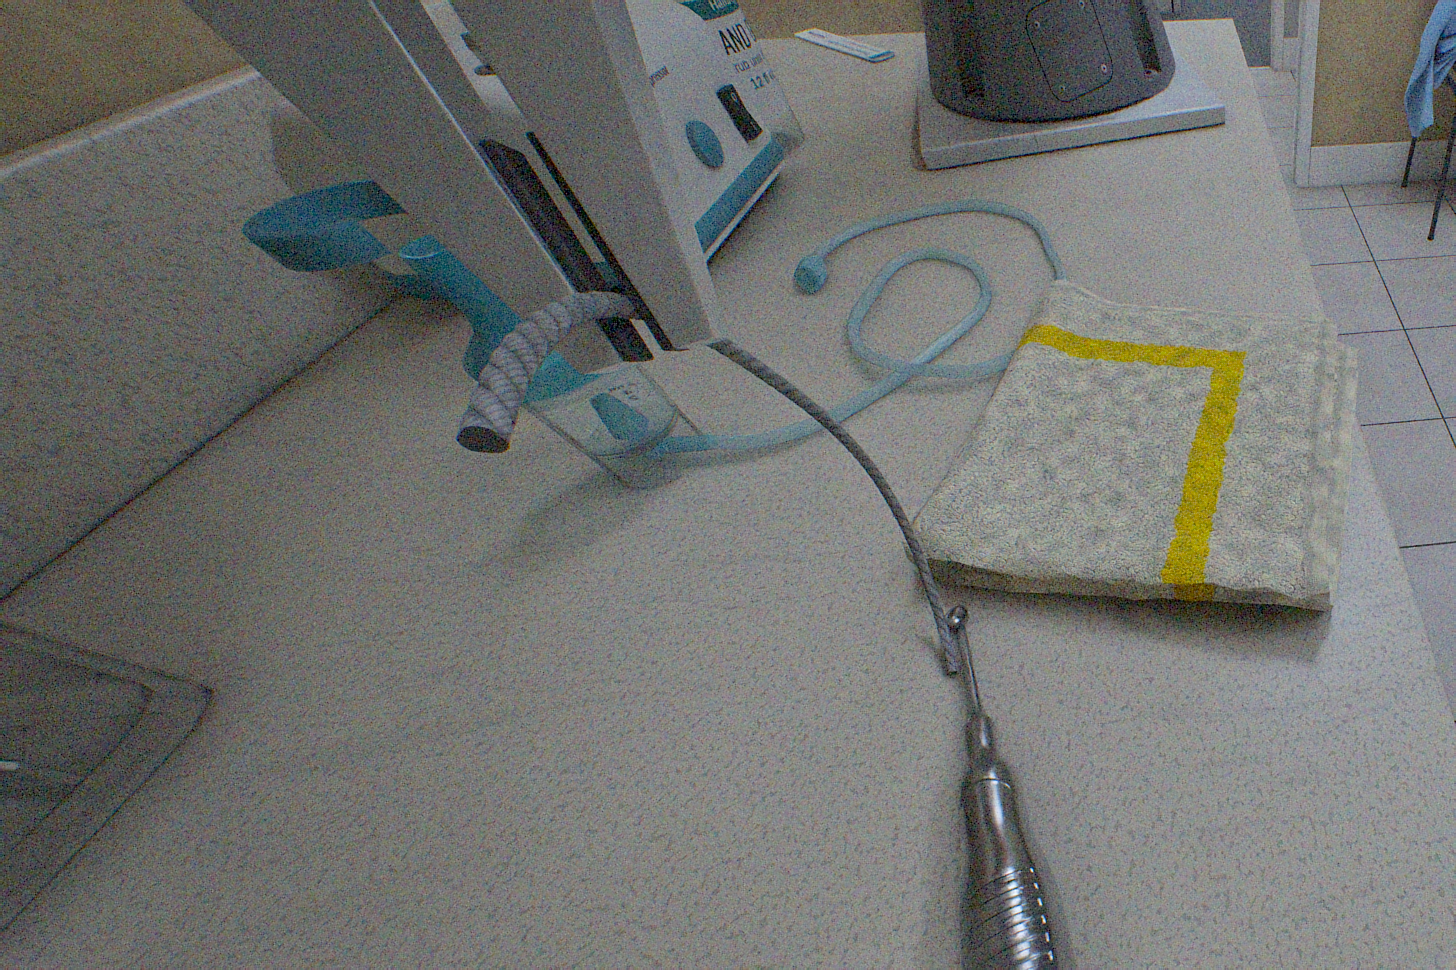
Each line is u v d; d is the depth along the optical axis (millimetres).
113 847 192
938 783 202
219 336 308
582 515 273
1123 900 181
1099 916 179
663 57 371
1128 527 243
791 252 410
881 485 204
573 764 207
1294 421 282
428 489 283
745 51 460
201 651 234
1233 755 207
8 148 267
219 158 313
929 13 489
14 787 204
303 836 194
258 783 204
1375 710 216
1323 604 228
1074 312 328
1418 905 180
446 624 240
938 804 198
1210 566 223
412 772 206
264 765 207
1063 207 446
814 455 295
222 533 268
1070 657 229
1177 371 305
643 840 192
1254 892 182
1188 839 191
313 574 255
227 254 313
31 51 274
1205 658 229
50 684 226
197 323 302
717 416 312
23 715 219
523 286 95
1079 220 434
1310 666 226
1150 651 230
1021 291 379
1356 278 2112
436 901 183
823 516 272
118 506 276
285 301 332
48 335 262
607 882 185
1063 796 199
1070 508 250
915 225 431
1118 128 509
